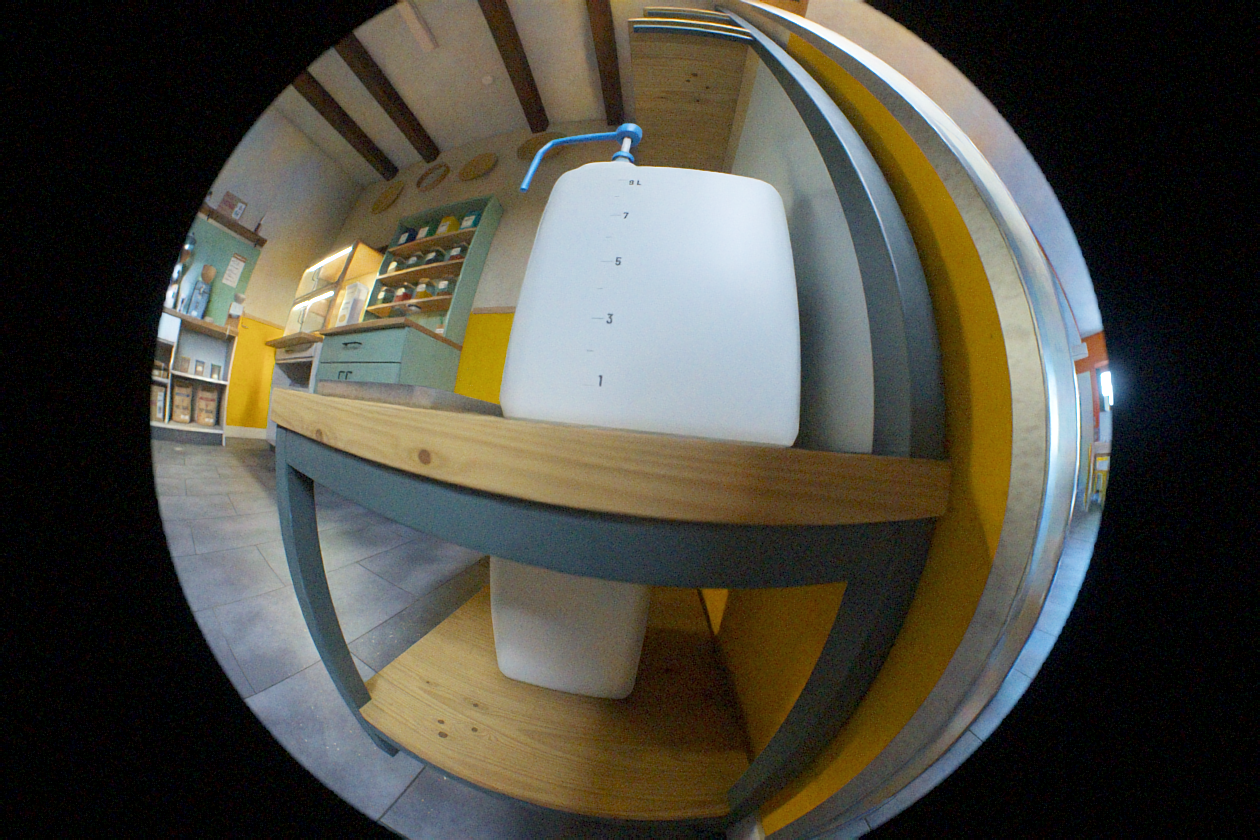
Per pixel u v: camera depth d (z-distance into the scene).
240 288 0.691
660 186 0.212
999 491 0.059
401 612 0.474
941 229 0.085
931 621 0.077
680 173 0.212
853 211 0.133
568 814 0.086
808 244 0.234
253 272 0.798
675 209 0.209
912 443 0.102
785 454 0.101
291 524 0.123
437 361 1.299
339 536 0.673
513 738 0.178
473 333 1.504
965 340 0.088
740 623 0.369
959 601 0.063
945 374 0.107
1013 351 0.051
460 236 1.429
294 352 1.085
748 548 0.104
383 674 0.191
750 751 0.176
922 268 0.107
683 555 0.105
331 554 0.547
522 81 1.047
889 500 0.096
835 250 0.187
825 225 0.195
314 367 1.082
